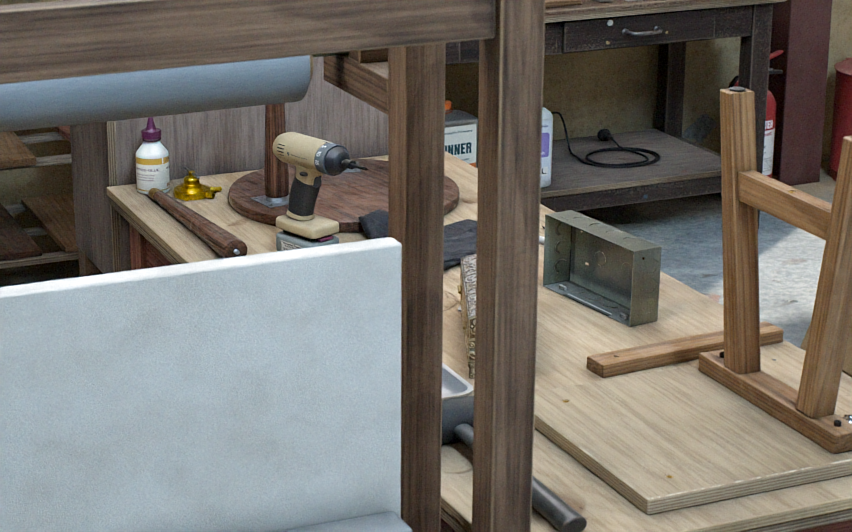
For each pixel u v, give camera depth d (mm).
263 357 1902
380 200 3375
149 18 1671
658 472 2288
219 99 2077
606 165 5686
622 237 2843
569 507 2199
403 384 2112
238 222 3330
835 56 6326
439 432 2144
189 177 3475
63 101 2007
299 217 3135
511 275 1866
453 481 2324
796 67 6026
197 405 1892
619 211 5945
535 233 1862
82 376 1839
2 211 5282
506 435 1920
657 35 5416
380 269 1920
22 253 4941
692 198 6067
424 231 2062
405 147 2025
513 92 1808
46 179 5482
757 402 2469
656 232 5739
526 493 1949
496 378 1895
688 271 5396
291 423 1936
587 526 2204
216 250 3142
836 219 2267
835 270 2283
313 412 1941
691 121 6198
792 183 6151
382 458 1986
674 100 6037
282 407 1926
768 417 2440
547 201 5473
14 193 5460
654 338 2773
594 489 2297
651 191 5589
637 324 2821
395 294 1934
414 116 2018
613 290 2920
